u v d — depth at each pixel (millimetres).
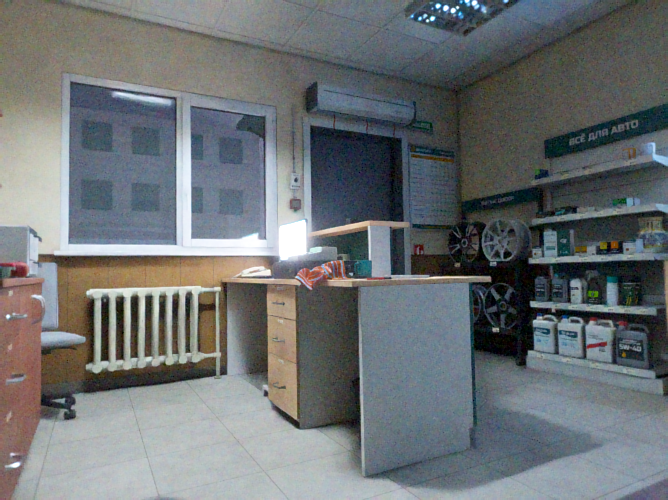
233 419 2501
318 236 3282
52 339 2519
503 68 4400
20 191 3041
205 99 3646
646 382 2868
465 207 4765
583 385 3077
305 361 2349
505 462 1877
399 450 1855
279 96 3963
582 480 1706
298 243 3297
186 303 3506
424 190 4654
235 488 1695
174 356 3342
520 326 3763
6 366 1413
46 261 3090
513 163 4288
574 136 3664
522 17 3529
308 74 4109
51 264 2931
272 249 3870
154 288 3286
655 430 2210
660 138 3137
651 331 3180
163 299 3429
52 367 3074
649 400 2705
